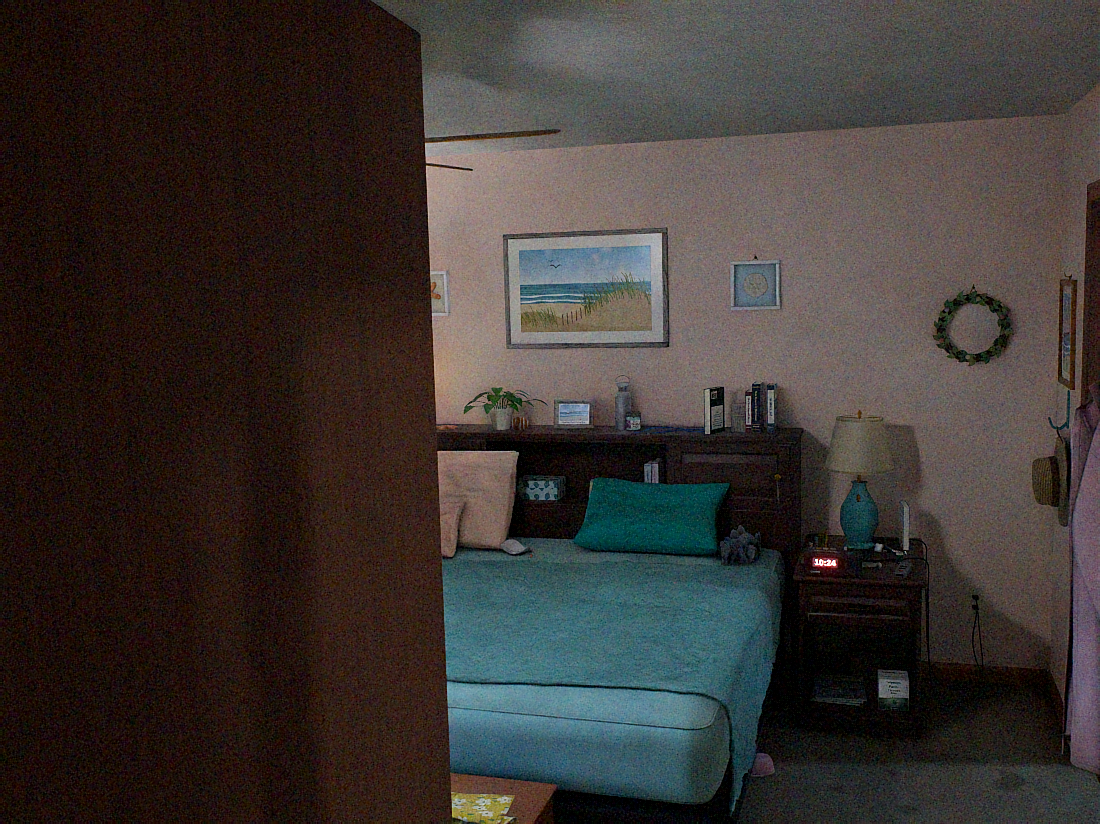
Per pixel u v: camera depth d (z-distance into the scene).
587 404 5.139
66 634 0.512
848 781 3.953
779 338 4.967
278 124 0.726
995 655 4.858
